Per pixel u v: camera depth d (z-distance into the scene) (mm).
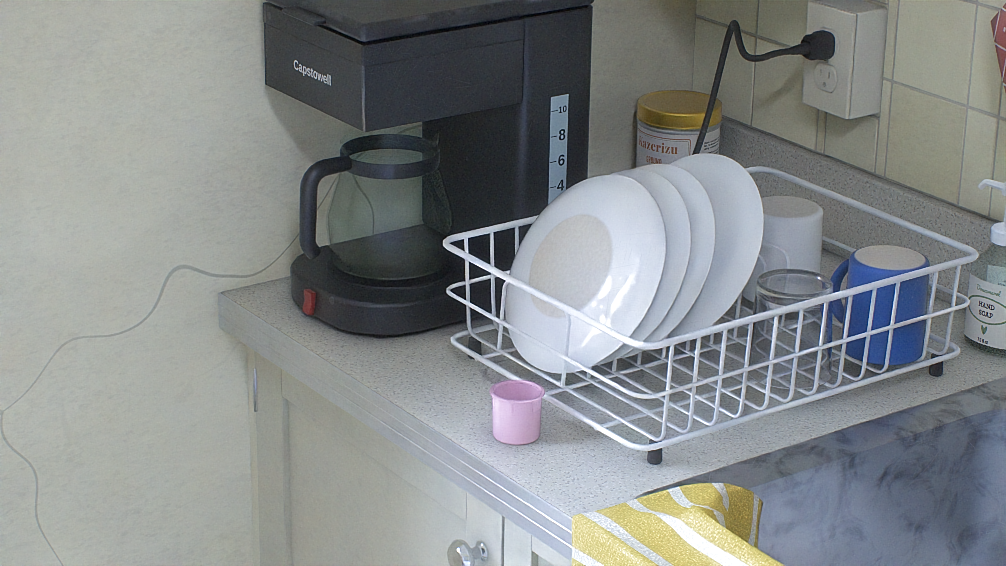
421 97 2154
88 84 2189
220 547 2456
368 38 2098
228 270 2351
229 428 2414
